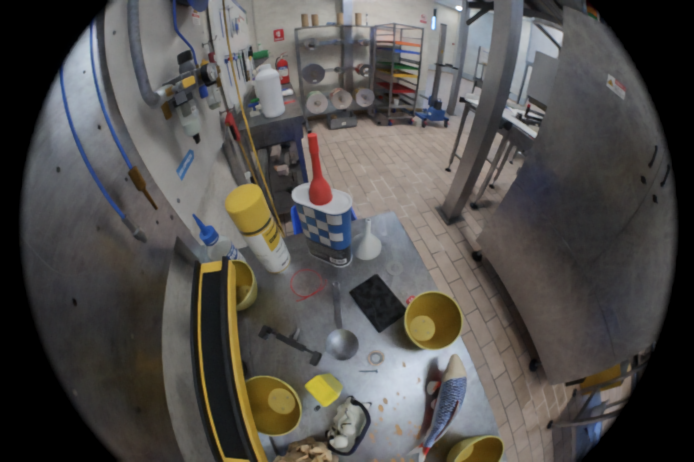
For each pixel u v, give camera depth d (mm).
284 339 304
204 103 464
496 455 104
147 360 132
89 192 94
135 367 104
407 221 1630
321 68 2146
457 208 1534
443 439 187
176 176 324
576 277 519
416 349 309
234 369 172
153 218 237
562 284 607
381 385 272
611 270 306
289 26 1788
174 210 307
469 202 1777
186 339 278
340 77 2641
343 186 1921
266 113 937
